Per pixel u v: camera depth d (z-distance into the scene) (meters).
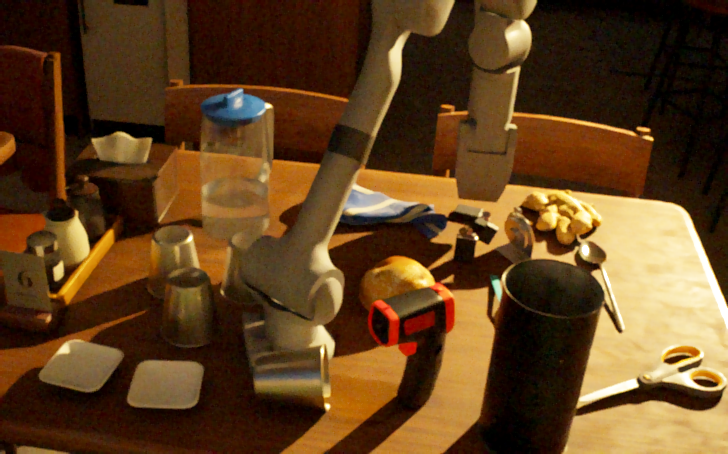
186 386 0.948
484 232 1.184
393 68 0.959
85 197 1.162
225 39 2.851
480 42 1.152
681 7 5.077
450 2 0.964
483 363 1.023
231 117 1.143
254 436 0.897
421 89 3.787
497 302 1.136
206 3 2.796
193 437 0.891
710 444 0.917
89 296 1.098
